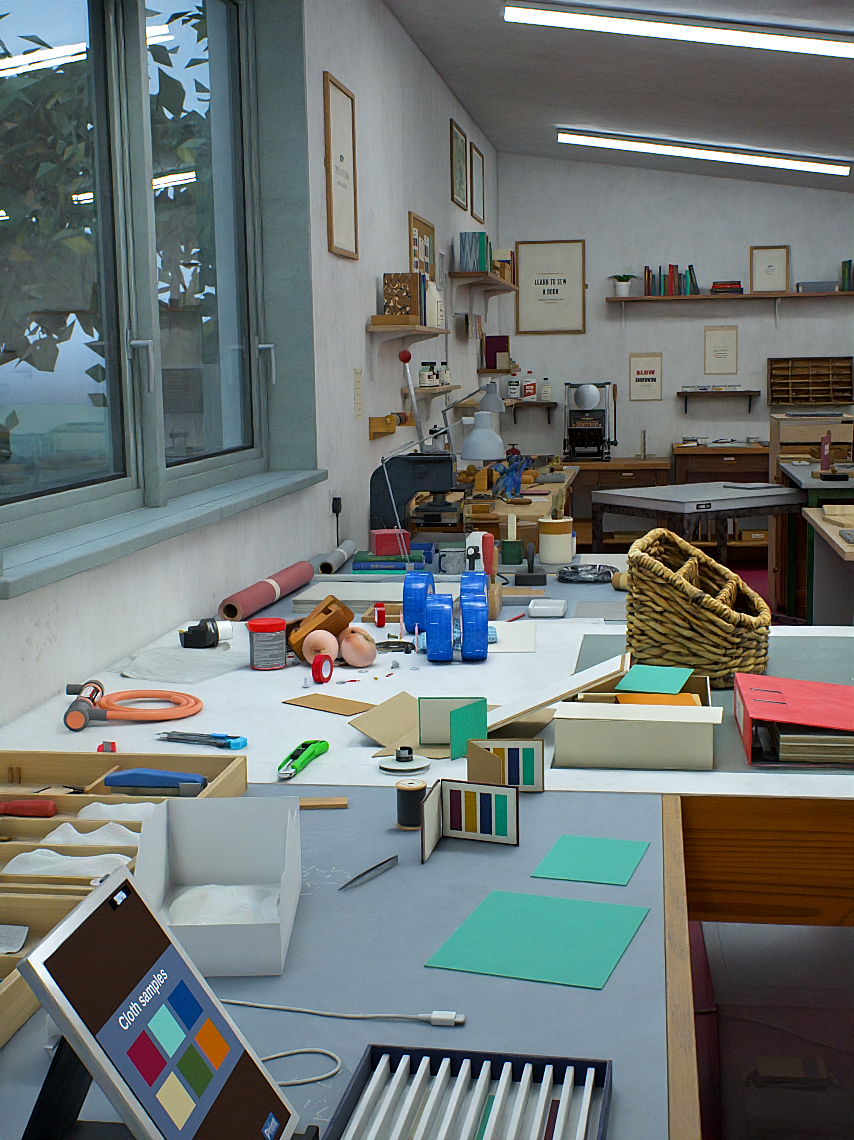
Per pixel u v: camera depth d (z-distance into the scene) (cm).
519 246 1063.0
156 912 117.5
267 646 295.5
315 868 180.1
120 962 108.7
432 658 299.6
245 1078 114.5
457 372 848.5
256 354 466.4
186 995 114.0
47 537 302.1
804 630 329.2
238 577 400.5
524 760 209.1
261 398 471.2
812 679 279.9
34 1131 104.2
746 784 211.9
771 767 220.7
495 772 201.0
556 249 1059.5
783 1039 322.2
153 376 353.2
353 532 554.4
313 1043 133.8
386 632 336.2
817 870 207.3
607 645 316.6
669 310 1054.9
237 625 348.7
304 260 467.7
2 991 134.1
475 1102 118.2
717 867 209.3
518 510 592.1
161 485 361.8
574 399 1050.5
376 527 536.0
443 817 190.3
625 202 1048.8
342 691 276.7
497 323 1066.3
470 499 604.1
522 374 1076.6
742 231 1039.9
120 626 311.7
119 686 284.6
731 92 711.0
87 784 216.1
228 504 368.5
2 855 182.4
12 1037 136.1
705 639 271.8
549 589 410.5
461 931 158.9
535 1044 132.8
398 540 418.0
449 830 190.2
